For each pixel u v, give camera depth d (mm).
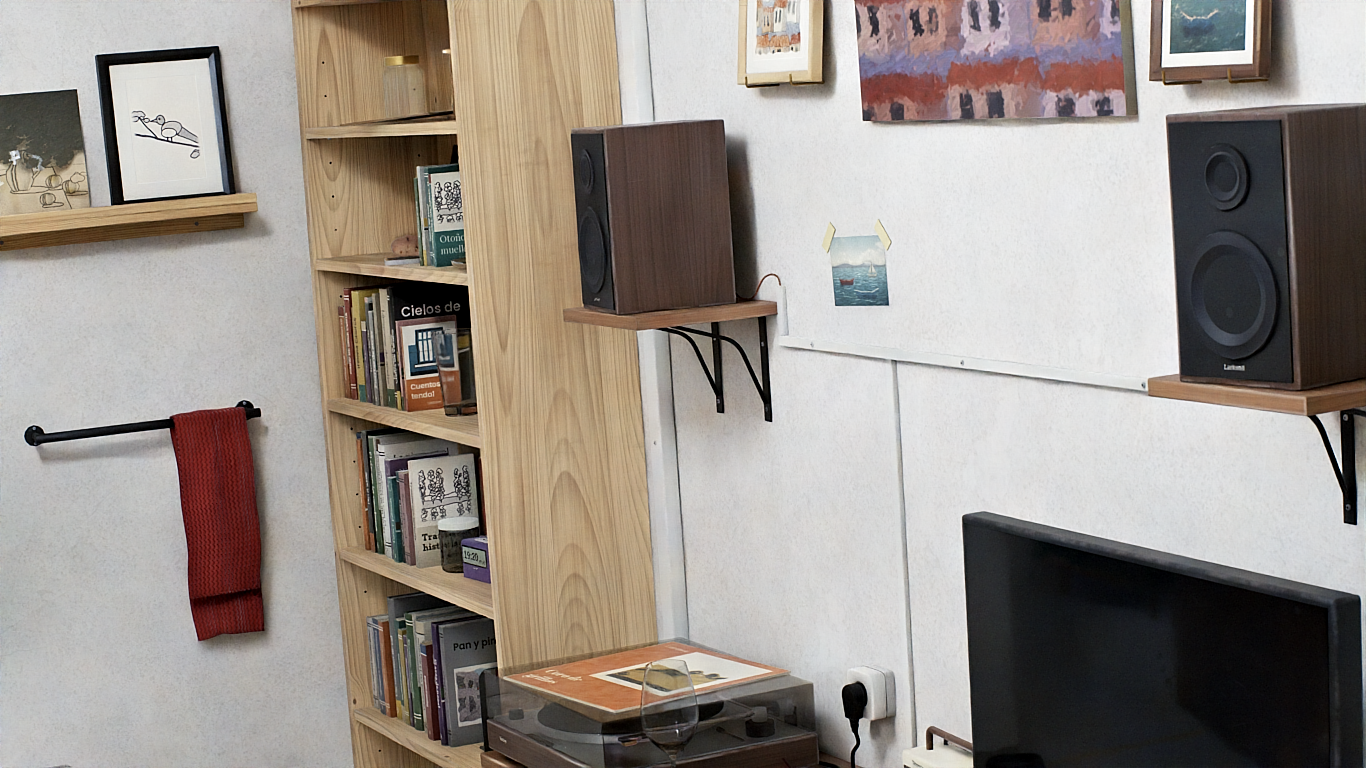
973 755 3244
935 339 3560
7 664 4801
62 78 4786
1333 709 2571
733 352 4092
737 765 3769
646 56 4234
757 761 3784
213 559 4889
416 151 5031
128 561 4896
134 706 4915
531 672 4002
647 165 3889
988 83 3346
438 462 4744
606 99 4340
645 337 4296
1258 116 2556
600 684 3891
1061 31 3188
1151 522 3158
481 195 4251
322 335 4969
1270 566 2958
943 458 3573
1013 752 3152
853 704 3744
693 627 4319
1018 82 3285
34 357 4793
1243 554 3001
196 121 4875
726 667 3944
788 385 3945
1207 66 2902
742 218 4019
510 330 4288
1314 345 2562
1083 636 2985
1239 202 2582
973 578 3201
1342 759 2573
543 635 4346
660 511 4314
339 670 5097
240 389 4975
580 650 4378
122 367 4870
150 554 4914
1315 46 2793
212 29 4908
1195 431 3062
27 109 4752
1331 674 2569
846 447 3808
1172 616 2817
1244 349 2600
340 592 5017
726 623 4211
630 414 4393
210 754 4988
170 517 4928
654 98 4243
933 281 3549
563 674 3973
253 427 4991
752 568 4110
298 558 5046
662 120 4226
